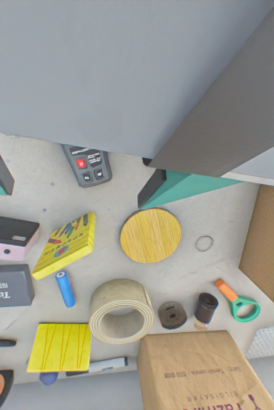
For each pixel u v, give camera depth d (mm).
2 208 270
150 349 384
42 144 244
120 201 288
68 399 419
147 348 386
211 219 321
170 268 351
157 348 389
